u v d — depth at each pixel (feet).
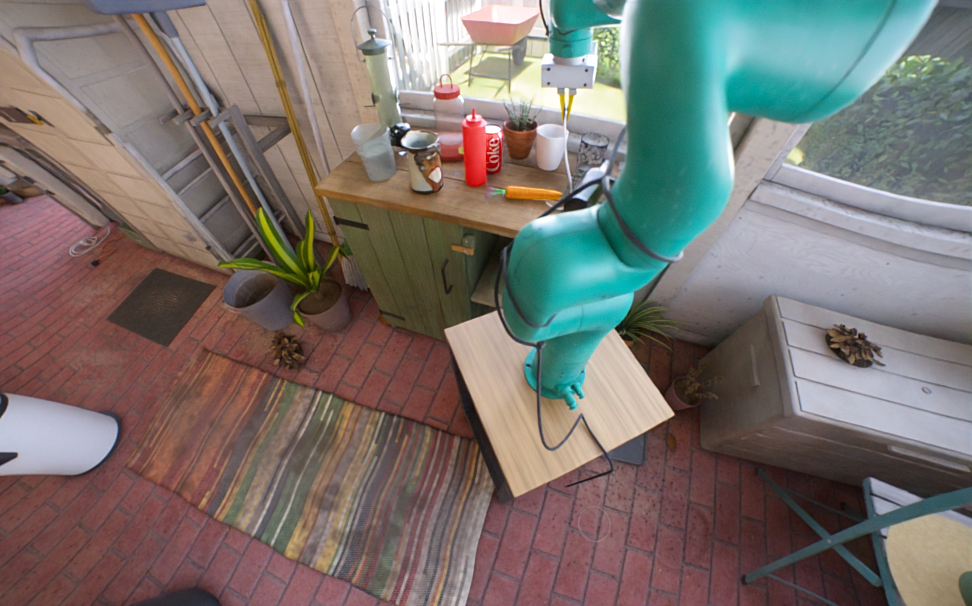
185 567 3.131
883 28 0.460
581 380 1.975
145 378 4.460
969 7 6.069
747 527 3.355
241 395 4.318
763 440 3.133
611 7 0.918
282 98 3.384
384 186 2.689
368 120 3.460
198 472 3.708
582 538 3.398
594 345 1.528
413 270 3.331
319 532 3.403
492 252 3.894
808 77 0.511
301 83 3.081
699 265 3.625
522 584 3.162
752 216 2.902
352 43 2.760
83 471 3.607
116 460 3.760
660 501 3.585
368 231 3.039
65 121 3.065
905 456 2.550
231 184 4.154
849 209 2.457
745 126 2.385
